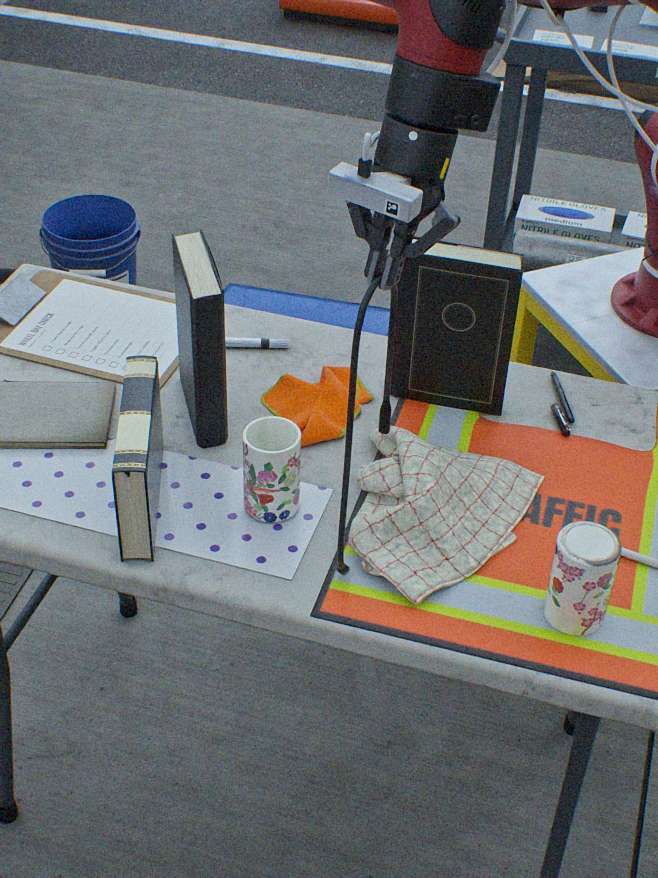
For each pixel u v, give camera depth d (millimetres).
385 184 1160
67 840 2034
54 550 1518
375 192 1156
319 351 1857
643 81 2500
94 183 3774
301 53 4596
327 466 1653
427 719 2246
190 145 3990
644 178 1882
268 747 2188
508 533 1548
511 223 3239
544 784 2145
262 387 1784
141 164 3879
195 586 1478
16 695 2261
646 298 1996
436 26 1129
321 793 2118
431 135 1176
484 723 2242
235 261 3448
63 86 4312
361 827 2069
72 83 4333
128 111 4172
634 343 1964
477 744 2206
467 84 1163
